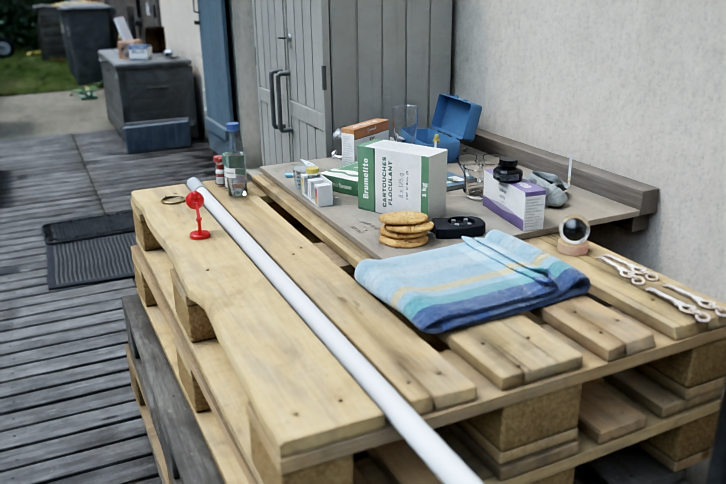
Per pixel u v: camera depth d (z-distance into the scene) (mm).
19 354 2527
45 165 5024
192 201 1522
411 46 2210
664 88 1567
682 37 1501
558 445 1083
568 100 1854
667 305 1198
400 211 1472
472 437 1100
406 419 894
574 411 1073
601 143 1772
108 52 6120
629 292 1248
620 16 1646
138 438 2066
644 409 1206
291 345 1089
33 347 2574
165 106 5569
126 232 3663
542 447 1067
